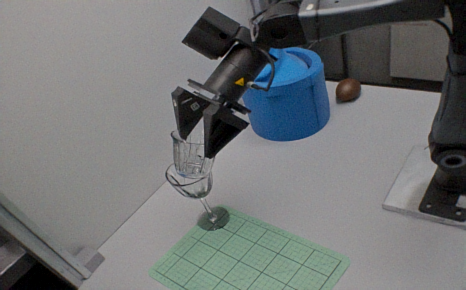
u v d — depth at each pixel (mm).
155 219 914
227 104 636
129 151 884
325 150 969
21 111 670
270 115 967
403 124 982
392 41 1954
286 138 1015
